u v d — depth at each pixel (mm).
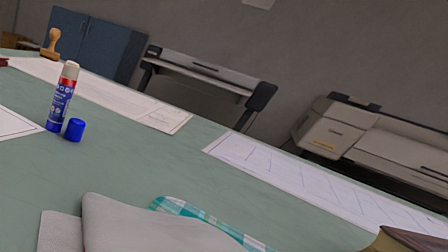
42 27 3325
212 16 2358
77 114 423
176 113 636
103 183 261
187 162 375
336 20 1963
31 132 315
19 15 3457
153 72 2118
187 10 2446
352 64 1986
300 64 2141
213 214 268
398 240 226
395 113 1944
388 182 2072
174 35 2564
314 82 2129
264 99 1785
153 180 297
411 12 1770
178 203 260
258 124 2414
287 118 2289
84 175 264
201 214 254
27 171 242
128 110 533
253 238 243
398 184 2045
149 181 292
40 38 3389
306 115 2107
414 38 1795
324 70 2077
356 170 2151
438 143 1643
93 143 340
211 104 2570
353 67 1988
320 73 2094
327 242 285
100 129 392
